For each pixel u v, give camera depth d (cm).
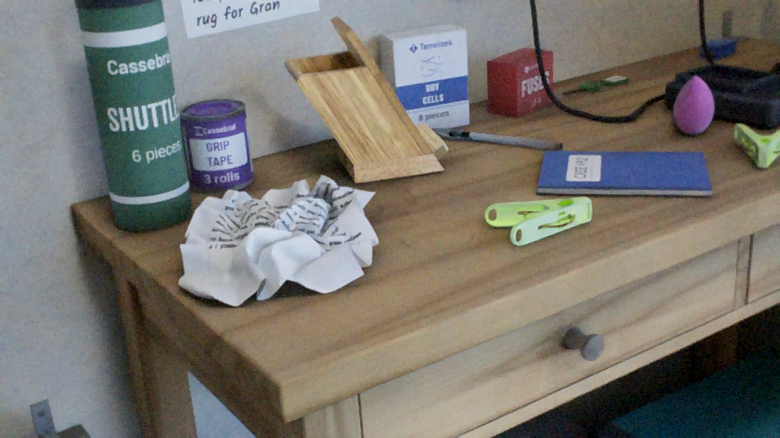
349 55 96.7
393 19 109.2
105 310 99.8
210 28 97.5
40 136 91.4
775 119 100.6
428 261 77.0
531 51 114.2
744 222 83.8
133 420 105.0
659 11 132.1
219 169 93.6
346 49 107.0
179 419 101.4
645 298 83.7
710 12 137.8
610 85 120.7
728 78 108.6
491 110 113.0
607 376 84.0
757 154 92.0
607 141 101.4
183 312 73.7
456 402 74.6
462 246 79.2
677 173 89.7
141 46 81.0
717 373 138.0
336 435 68.5
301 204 81.1
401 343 66.2
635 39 131.1
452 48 106.2
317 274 73.2
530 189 90.1
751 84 103.1
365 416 69.9
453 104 108.4
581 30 125.2
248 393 76.3
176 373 99.7
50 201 93.6
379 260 77.8
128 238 85.3
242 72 100.9
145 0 80.2
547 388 79.9
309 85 89.4
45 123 91.3
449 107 108.3
